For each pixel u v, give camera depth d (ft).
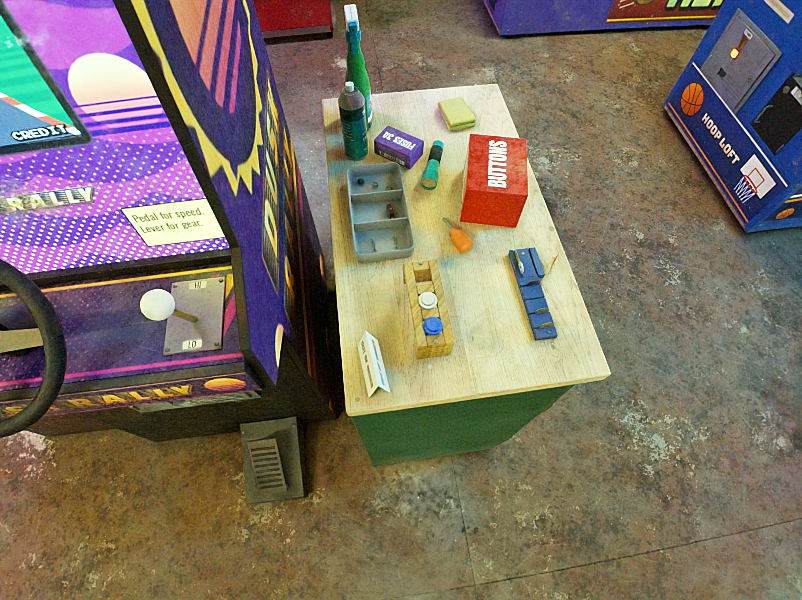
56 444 4.944
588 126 7.512
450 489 4.724
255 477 4.423
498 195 2.706
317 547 4.455
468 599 4.226
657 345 5.525
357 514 4.607
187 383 2.109
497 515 4.595
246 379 2.170
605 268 6.092
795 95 5.213
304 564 4.379
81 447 4.931
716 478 4.740
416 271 2.585
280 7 8.080
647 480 4.744
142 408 3.667
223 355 2.110
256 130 2.681
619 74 8.242
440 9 9.349
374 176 3.180
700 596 4.197
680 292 5.900
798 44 5.061
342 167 3.244
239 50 2.458
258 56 3.004
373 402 2.393
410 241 2.880
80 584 4.265
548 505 4.636
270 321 2.461
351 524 4.560
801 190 5.468
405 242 2.898
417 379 2.455
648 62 8.445
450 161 3.270
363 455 4.901
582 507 4.622
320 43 8.737
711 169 6.756
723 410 5.110
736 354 5.455
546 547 4.442
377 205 3.052
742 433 4.975
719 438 4.952
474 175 2.755
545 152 7.197
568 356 2.516
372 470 4.823
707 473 4.768
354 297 2.710
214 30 1.999
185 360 2.098
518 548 4.441
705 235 6.371
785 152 5.467
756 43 5.592
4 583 4.249
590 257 6.182
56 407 2.168
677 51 8.646
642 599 4.199
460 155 3.300
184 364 2.088
